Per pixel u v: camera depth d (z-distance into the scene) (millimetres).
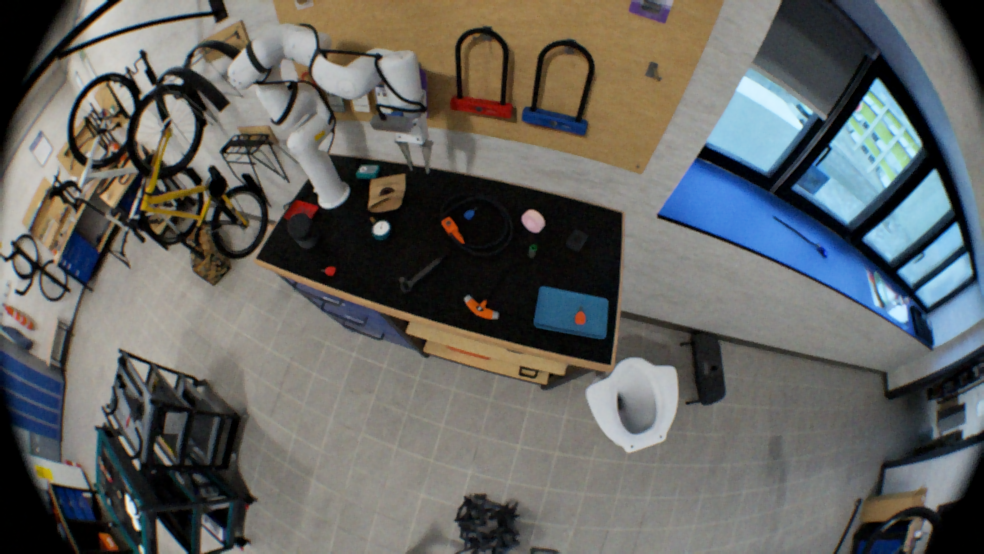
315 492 1135
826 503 902
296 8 490
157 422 544
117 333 1248
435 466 1299
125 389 563
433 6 508
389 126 520
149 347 1304
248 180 1422
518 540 1116
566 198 982
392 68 444
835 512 807
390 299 781
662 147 719
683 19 393
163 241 1315
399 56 441
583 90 599
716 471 1257
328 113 725
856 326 1001
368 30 576
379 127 529
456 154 965
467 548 1054
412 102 517
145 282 1575
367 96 755
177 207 1363
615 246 901
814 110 615
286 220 893
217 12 419
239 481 1049
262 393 1362
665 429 1095
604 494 1244
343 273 809
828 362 1539
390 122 515
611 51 525
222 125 988
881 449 938
